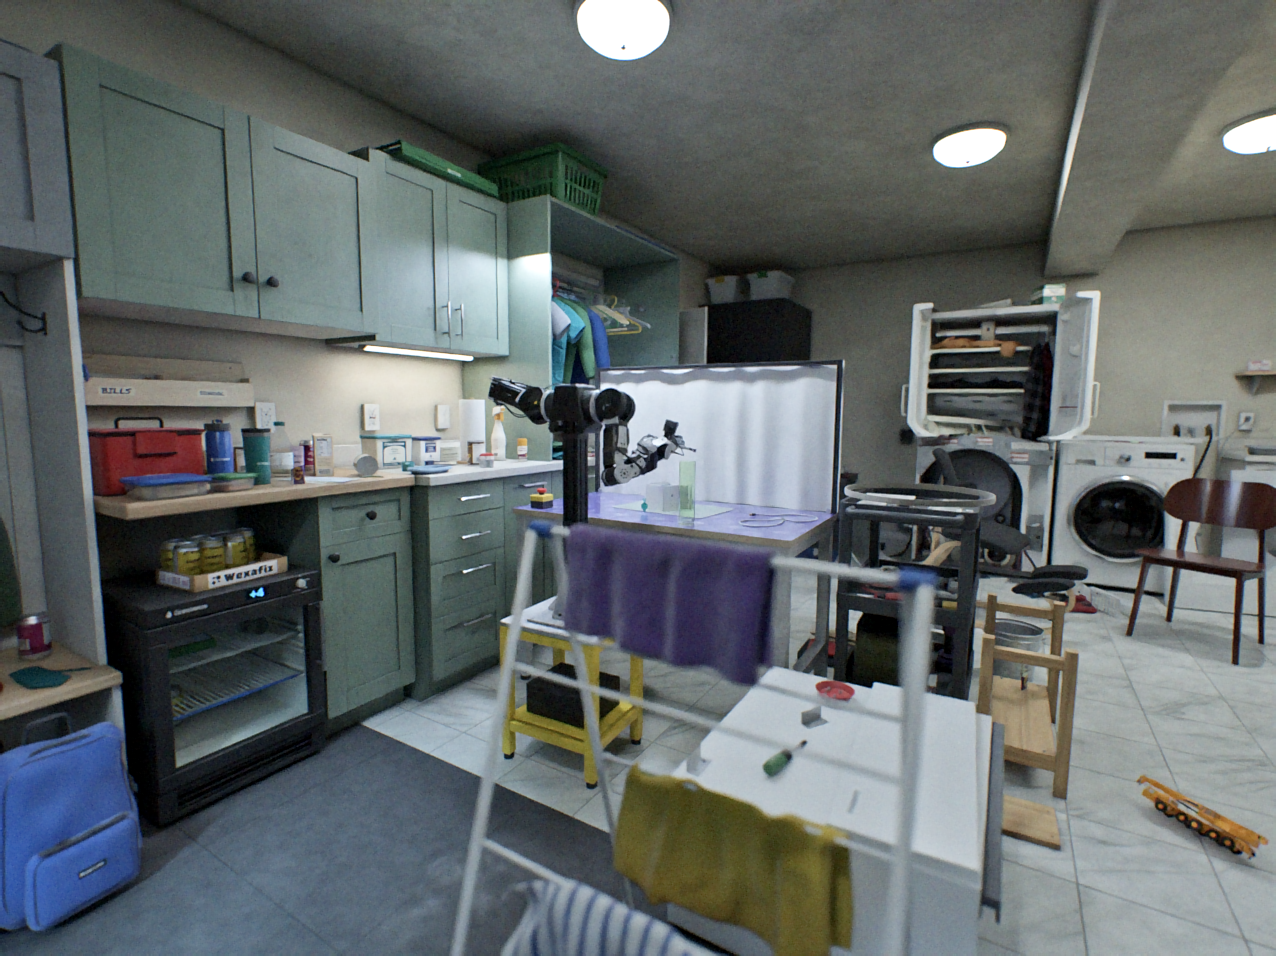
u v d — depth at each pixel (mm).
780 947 876
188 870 1524
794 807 1232
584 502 1997
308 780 1895
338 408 2582
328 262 2125
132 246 1654
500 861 1563
